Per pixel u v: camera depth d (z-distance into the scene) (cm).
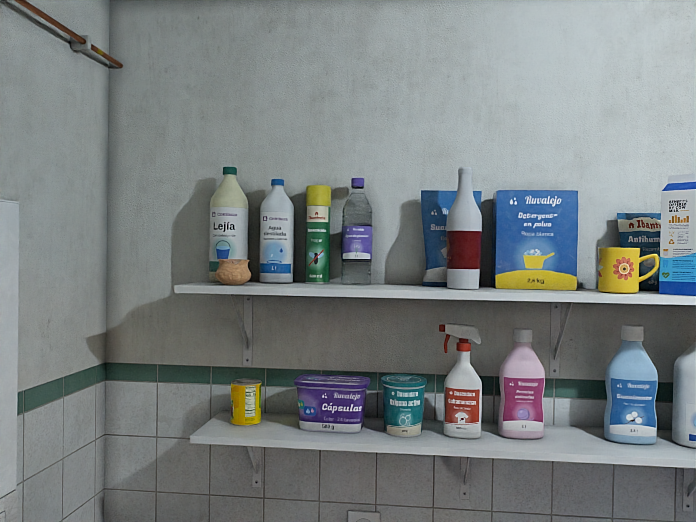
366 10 158.0
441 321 156.9
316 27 159.3
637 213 148.6
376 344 158.7
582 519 153.8
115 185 165.4
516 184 154.6
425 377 157.4
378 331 158.6
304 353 160.6
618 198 152.1
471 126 155.6
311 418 145.0
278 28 160.4
